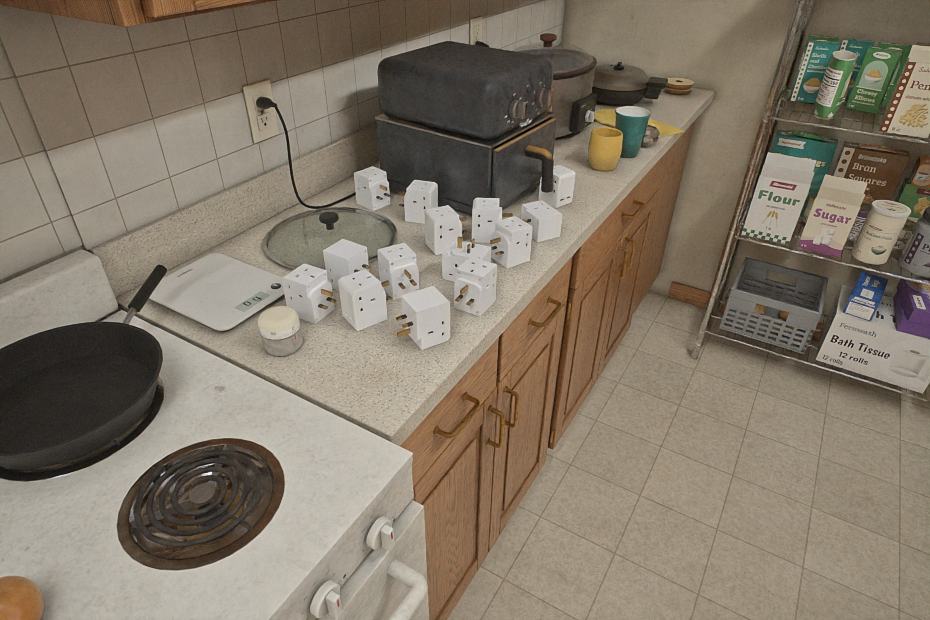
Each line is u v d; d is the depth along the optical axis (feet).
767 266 7.762
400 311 3.437
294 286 3.240
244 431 2.673
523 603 5.112
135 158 3.398
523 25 6.890
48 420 2.638
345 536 2.274
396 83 4.207
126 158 3.353
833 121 6.802
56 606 2.020
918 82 5.336
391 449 2.597
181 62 3.459
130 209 3.465
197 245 3.894
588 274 5.136
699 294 8.665
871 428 6.819
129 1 2.194
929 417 6.972
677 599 5.155
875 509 5.927
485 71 3.946
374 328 3.303
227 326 3.206
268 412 2.771
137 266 3.571
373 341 3.209
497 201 4.053
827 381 7.463
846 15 6.278
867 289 6.668
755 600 5.155
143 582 2.092
